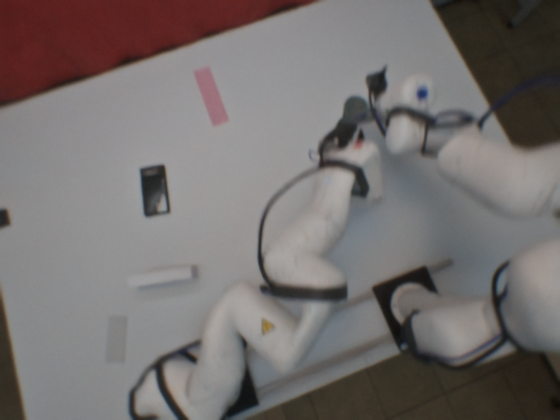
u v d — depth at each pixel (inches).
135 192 38.12
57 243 36.94
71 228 37.29
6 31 32.38
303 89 40.75
